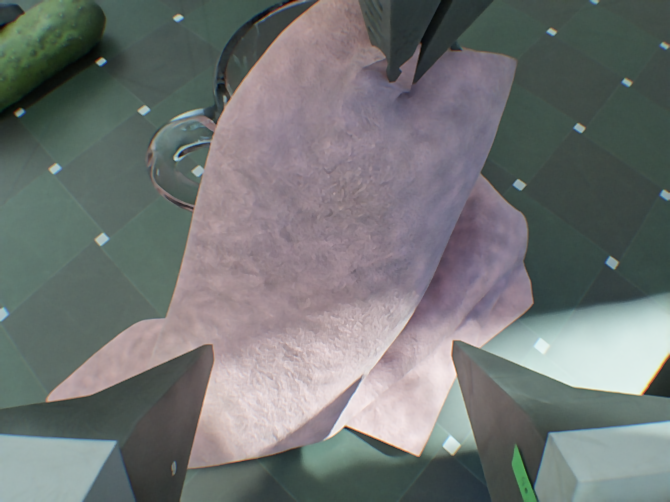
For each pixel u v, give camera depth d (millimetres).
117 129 287
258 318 160
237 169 122
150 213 259
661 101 299
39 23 274
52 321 231
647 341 224
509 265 206
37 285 240
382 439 196
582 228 254
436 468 200
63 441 70
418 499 195
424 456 202
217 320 167
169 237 252
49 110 297
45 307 234
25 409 82
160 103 297
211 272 155
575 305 234
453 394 215
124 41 326
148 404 87
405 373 205
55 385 216
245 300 157
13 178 272
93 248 249
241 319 163
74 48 296
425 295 208
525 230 211
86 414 81
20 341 226
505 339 226
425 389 201
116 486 70
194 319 168
